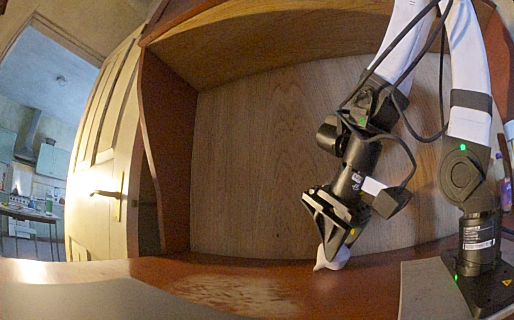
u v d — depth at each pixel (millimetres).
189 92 583
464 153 98
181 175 512
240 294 211
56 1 438
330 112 437
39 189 2382
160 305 151
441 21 84
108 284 167
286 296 197
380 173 358
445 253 141
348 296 166
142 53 397
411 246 283
